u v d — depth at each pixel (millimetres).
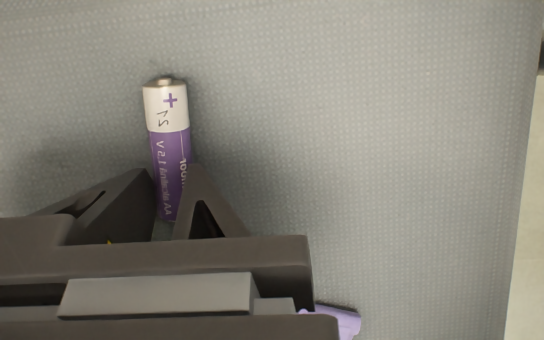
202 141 150
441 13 134
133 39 136
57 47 137
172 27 135
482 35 136
